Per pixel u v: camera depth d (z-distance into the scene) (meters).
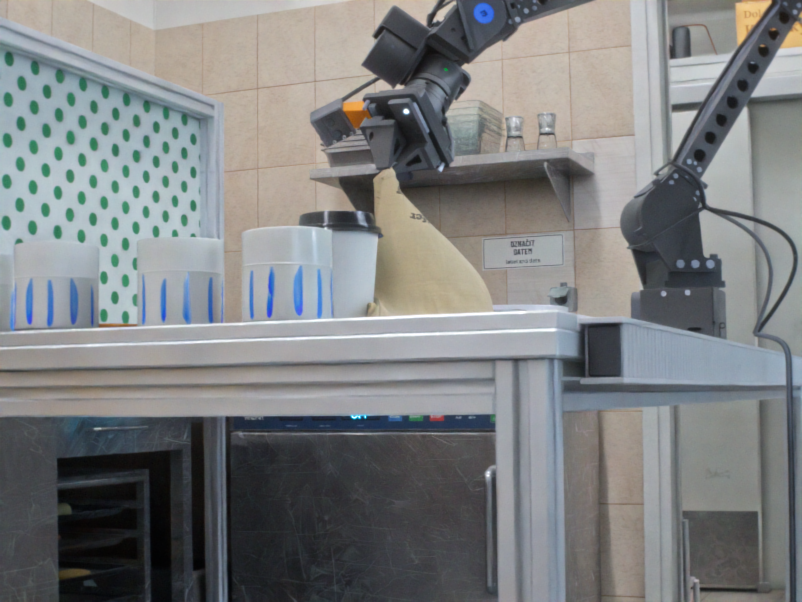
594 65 3.879
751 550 5.361
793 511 1.483
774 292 5.486
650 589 3.721
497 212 3.973
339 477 3.261
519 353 0.829
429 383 0.871
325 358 0.881
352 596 3.230
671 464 3.738
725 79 1.527
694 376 1.105
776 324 5.476
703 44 7.754
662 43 3.863
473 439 3.131
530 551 0.831
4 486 2.424
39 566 2.508
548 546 0.825
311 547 3.280
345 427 3.267
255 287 1.104
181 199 2.822
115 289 2.582
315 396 0.895
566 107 3.906
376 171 3.805
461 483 3.137
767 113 5.534
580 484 3.575
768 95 5.439
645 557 3.732
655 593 3.715
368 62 1.466
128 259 2.628
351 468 3.249
